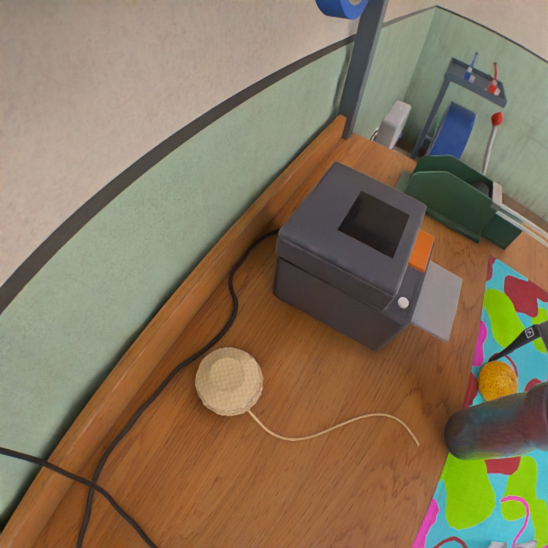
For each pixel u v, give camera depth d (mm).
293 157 588
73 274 229
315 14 358
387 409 377
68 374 269
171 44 200
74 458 266
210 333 410
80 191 200
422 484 324
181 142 280
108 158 210
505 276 522
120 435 316
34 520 214
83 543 238
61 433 286
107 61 161
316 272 343
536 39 1164
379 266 313
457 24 1389
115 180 228
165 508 284
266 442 342
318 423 361
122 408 333
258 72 329
